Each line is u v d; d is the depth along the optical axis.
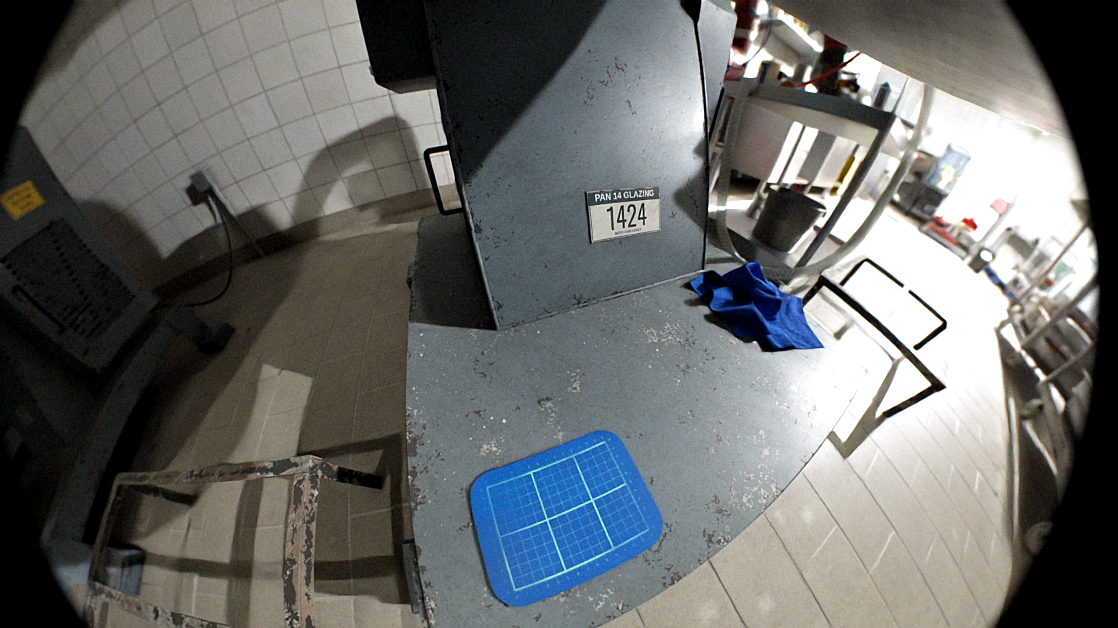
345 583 0.235
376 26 0.235
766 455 0.214
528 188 0.305
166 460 0.277
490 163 0.278
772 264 0.592
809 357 0.303
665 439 0.243
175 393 0.419
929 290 0.762
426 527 0.184
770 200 0.619
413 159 1.120
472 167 0.273
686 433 0.246
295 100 0.694
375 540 0.294
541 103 0.266
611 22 0.240
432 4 0.177
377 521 0.316
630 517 0.189
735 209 0.910
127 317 0.280
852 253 1.015
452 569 0.159
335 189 1.049
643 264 0.413
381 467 0.385
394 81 0.310
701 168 0.378
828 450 0.348
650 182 0.357
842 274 0.836
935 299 0.696
